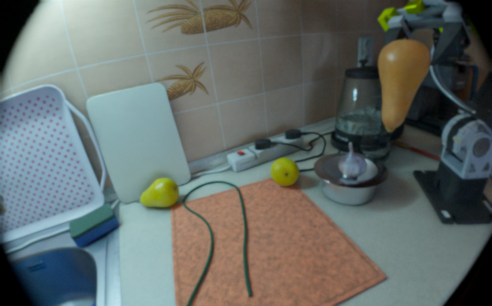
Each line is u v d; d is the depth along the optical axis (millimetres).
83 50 446
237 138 703
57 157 480
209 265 358
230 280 330
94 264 423
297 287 307
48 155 469
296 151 699
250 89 664
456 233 343
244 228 417
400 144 649
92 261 423
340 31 738
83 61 454
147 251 403
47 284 441
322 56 741
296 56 696
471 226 347
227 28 572
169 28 511
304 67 724
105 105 495
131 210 522
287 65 692
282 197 495
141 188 554
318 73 758
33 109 432
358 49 802
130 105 518
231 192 535
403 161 572
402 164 560
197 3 518
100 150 504
